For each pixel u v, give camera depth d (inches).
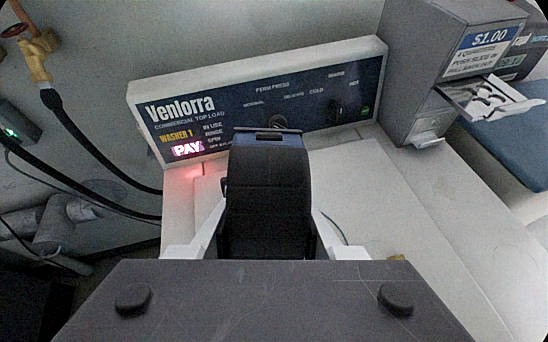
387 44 19.82
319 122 22.52
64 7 18.64
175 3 20.12
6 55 19.73
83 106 25.35
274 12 22.42
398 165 20.74
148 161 33.90
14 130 23.50
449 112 19.28
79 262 50.07
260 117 20.95
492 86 15.94
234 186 3.57
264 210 3.55
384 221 17.05
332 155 20.96
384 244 16.09
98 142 29.39
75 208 33.23
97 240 47.86
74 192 35.40
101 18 19.77
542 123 20.58
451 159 20.70
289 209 3.58
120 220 44.08
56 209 33.19
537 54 22.31
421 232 16.39
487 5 14.37
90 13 19.34
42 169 21.21
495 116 14.04
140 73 24.01
